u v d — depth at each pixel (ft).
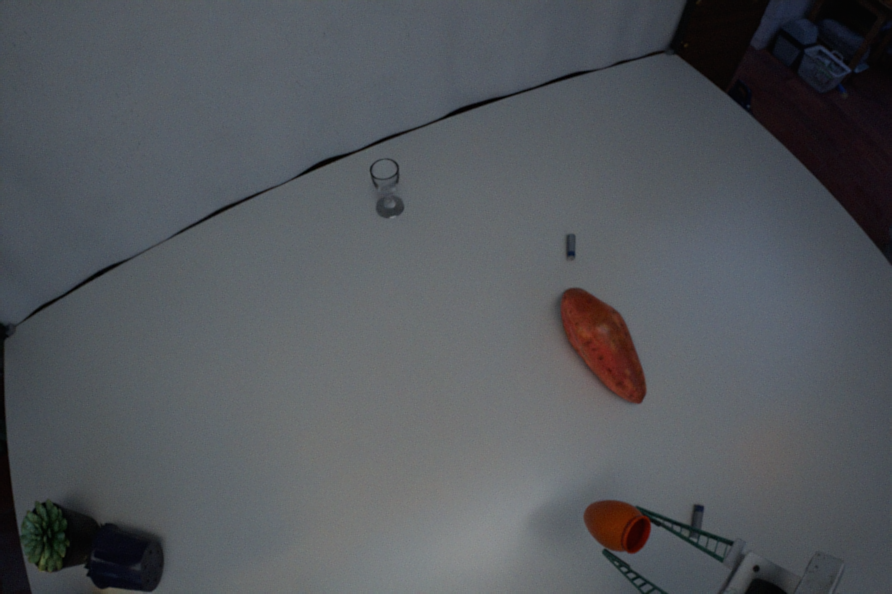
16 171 1.663
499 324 2.254
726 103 3.214
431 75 2.678
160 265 2.486
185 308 2.334
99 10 1.389
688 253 2.446
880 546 1.478
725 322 2.214
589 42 3.110
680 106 3.155
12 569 3.225
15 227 1.865
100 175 1.977
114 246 2.386
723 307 2.261
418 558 1.712
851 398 1.926
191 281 2.422
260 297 2.359
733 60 5.180
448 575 1.673
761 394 1.995
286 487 1.866
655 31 3.327
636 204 2.633
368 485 1.875
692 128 3.021
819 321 2.185
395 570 1.687
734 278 2.353
